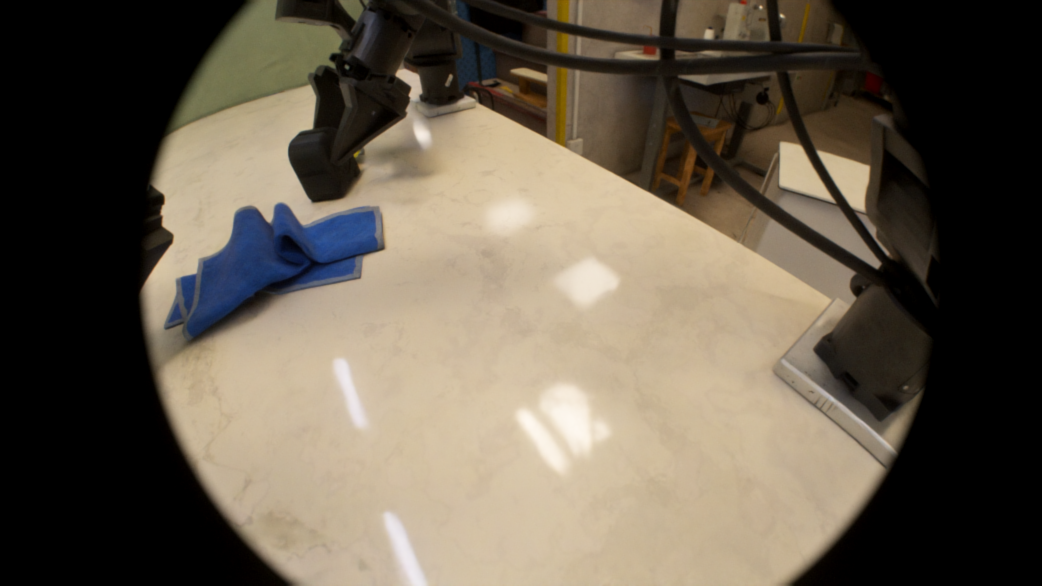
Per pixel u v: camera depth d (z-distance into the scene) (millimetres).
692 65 133
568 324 220
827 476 145
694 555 127
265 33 661
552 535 136
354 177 380
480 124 497
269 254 245
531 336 213
